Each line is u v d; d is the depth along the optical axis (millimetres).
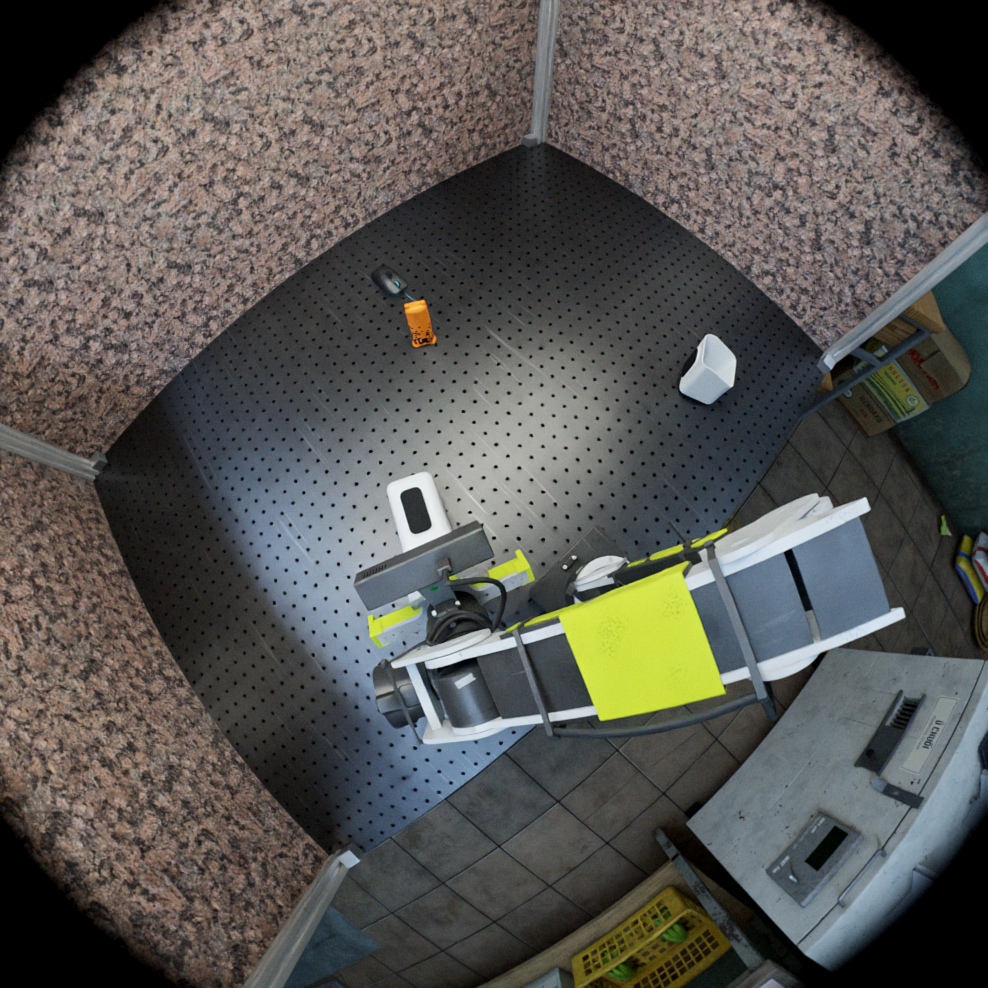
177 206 433
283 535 598
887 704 835
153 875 229
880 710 844
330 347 677
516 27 509
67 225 311
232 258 587
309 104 447
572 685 223
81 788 237
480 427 638
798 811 813
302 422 643
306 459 627
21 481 414
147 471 624
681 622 185
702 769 1271
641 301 701
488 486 616
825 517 147
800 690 1331
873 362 885
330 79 429
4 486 371
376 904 1124
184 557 589
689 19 365
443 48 486
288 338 684
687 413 646
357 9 342
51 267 330
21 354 364
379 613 572
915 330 722
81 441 565
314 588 579
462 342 676
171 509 607
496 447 631
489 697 263
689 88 483
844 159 382
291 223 623
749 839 865
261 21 282
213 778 425
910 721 703
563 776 1283
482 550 352
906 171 312
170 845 279
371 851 1194
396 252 731
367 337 684
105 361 515
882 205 385
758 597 166
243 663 548
